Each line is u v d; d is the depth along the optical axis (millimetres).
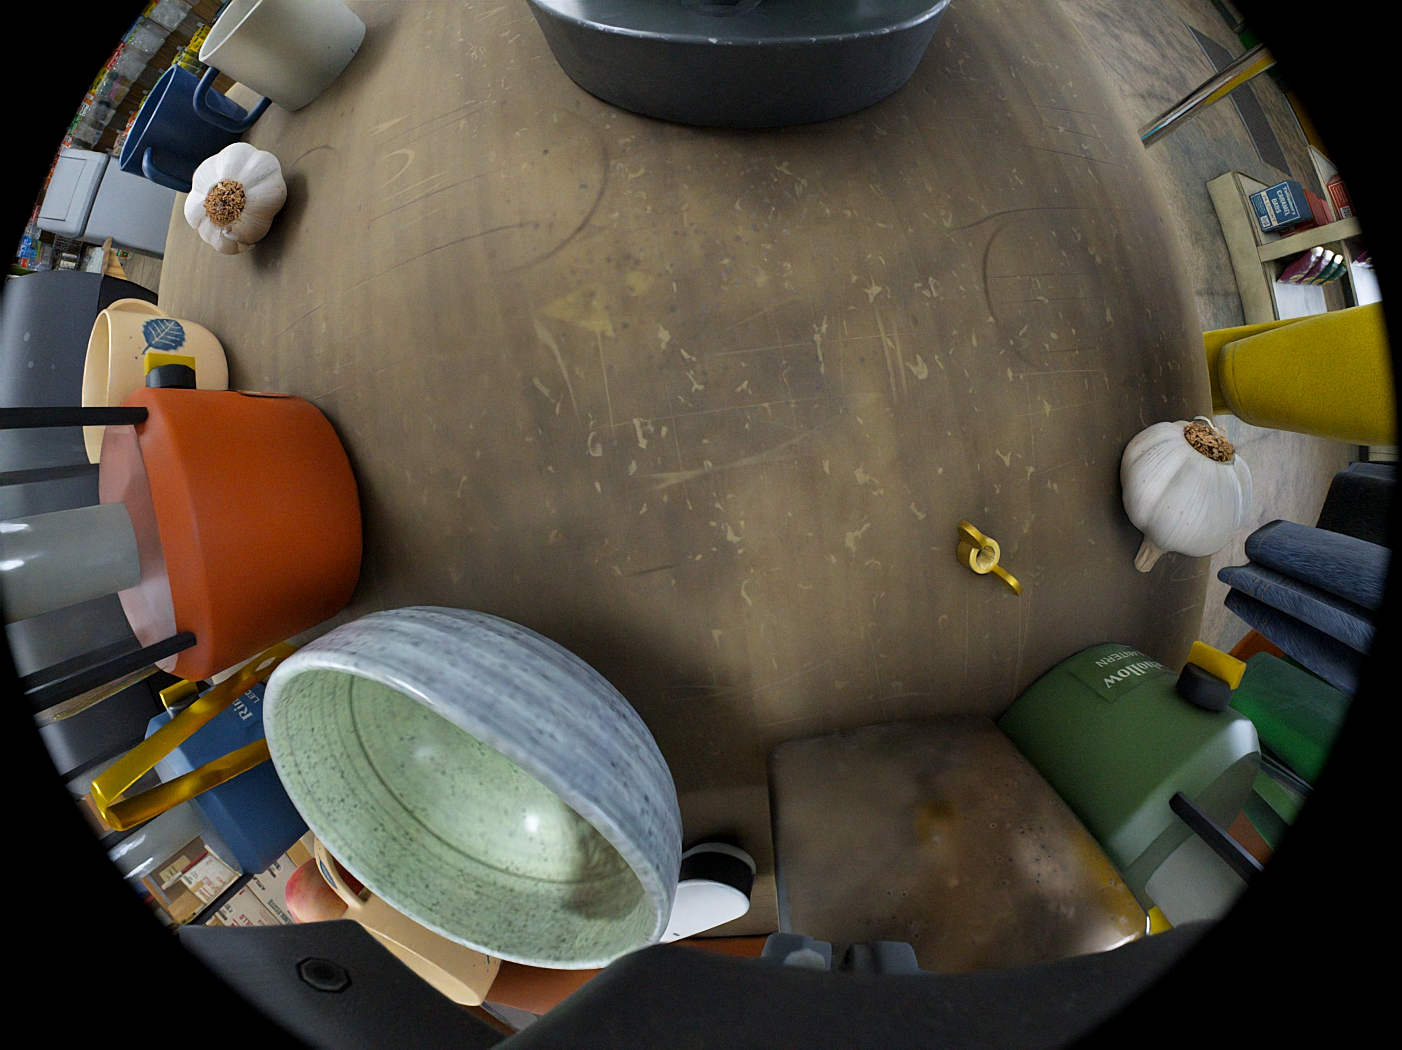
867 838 91
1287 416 105
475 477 157
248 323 165
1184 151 712
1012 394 138
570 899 105
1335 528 117
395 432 159
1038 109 126
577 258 148
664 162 143
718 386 147
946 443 142
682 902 128
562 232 148
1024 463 139
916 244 138
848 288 141
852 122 136
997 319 137
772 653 151
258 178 128
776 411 146
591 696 96
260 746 129
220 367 157
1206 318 768
